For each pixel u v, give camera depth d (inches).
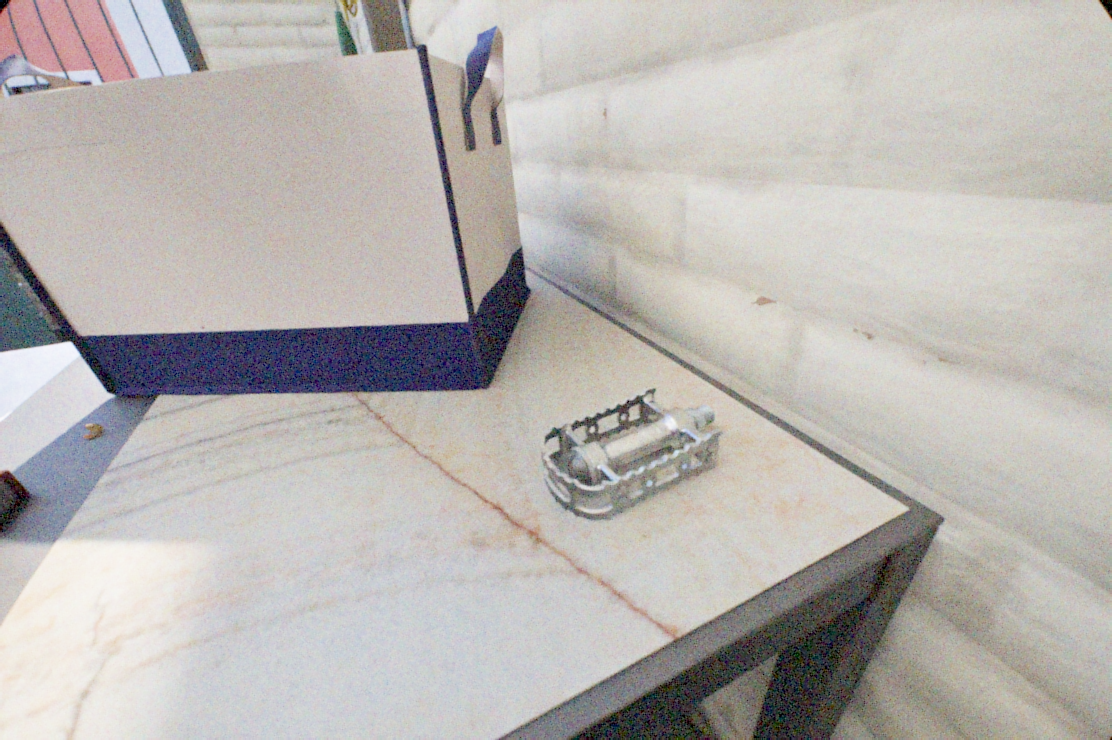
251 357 15.97
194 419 15.35
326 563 9.58
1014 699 10.25
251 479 12.26
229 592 9.14
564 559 9.20
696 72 13.68
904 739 13.33
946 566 10.80
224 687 7.52
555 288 24.57
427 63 10.73
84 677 7.87
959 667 11.16
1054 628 9.11
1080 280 7.60
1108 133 6.74
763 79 11.60
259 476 12.35
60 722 7.24
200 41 84.19
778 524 9.53
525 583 8.78
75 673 7.94
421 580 9.03
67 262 14.77
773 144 11.86
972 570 10.41
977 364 9.22
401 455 12.68
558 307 21.97
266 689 7.43
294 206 13.07
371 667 7.60
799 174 11.61
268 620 8.52
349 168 12.35
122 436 14.84
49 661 8.17
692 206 15.23
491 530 10.03
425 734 6.68
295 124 11.92
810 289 11.99
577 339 18.55
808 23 10.42
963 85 8.12
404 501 11.05
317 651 7.92
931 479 10.65
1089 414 7.95
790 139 11.38
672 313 17.98
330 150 12.15
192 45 84.78
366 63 11.04
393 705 7.06
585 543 9.52
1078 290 7.66
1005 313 8.46
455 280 13.76
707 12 12.77
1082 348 7.72
